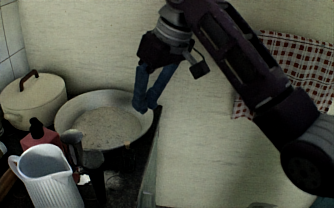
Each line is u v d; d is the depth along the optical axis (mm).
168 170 1161
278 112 284
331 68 681
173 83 891
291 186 1129
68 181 438
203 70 382
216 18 310
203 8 317
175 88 902
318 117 293
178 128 1006
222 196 1228
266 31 674
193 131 1005
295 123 276
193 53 816
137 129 783
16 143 698
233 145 1020
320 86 726
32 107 697
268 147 1002
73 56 881
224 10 330
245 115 860
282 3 677
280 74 308
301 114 282
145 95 463
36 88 746
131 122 809
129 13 765
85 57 877
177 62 460
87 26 807
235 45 305
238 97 805
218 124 968
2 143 622
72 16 791
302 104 288
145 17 767
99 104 880
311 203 1199
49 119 759
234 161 1072
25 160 431
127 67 879
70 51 870
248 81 319
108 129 751
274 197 1191
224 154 1055
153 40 376
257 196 1199
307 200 1185
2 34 730
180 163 1123
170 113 969
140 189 617
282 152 301
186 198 1275
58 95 767
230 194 1212
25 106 690
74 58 885
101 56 867
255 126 950
